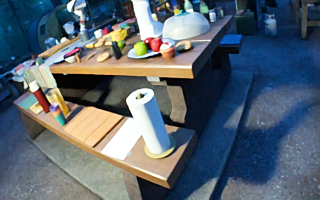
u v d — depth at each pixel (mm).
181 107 1266
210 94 1638
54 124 1254
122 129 1037
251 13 3381
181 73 850
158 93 2252
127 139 958
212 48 1017
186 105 1244
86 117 1201
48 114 1416
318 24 2569
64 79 2410
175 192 1139
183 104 1240
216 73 1829
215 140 1444
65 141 1861
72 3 1362
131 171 837
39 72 1751
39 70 1718
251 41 3184
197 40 1060
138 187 869
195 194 1093
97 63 1160
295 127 1400
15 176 1634
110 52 1297
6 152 2059
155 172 745
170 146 832
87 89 2773
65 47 2190
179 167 785
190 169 1273
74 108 1387
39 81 1904
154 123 725
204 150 1389
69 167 1514
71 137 1077
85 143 988
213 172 1203
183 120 1246
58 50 2116
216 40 1083
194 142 901
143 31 1328
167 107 1973
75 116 1280
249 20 3275
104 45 1551
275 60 2424
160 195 1052
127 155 861
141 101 682
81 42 2086
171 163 768
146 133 745
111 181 1316
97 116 1178
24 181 1539
